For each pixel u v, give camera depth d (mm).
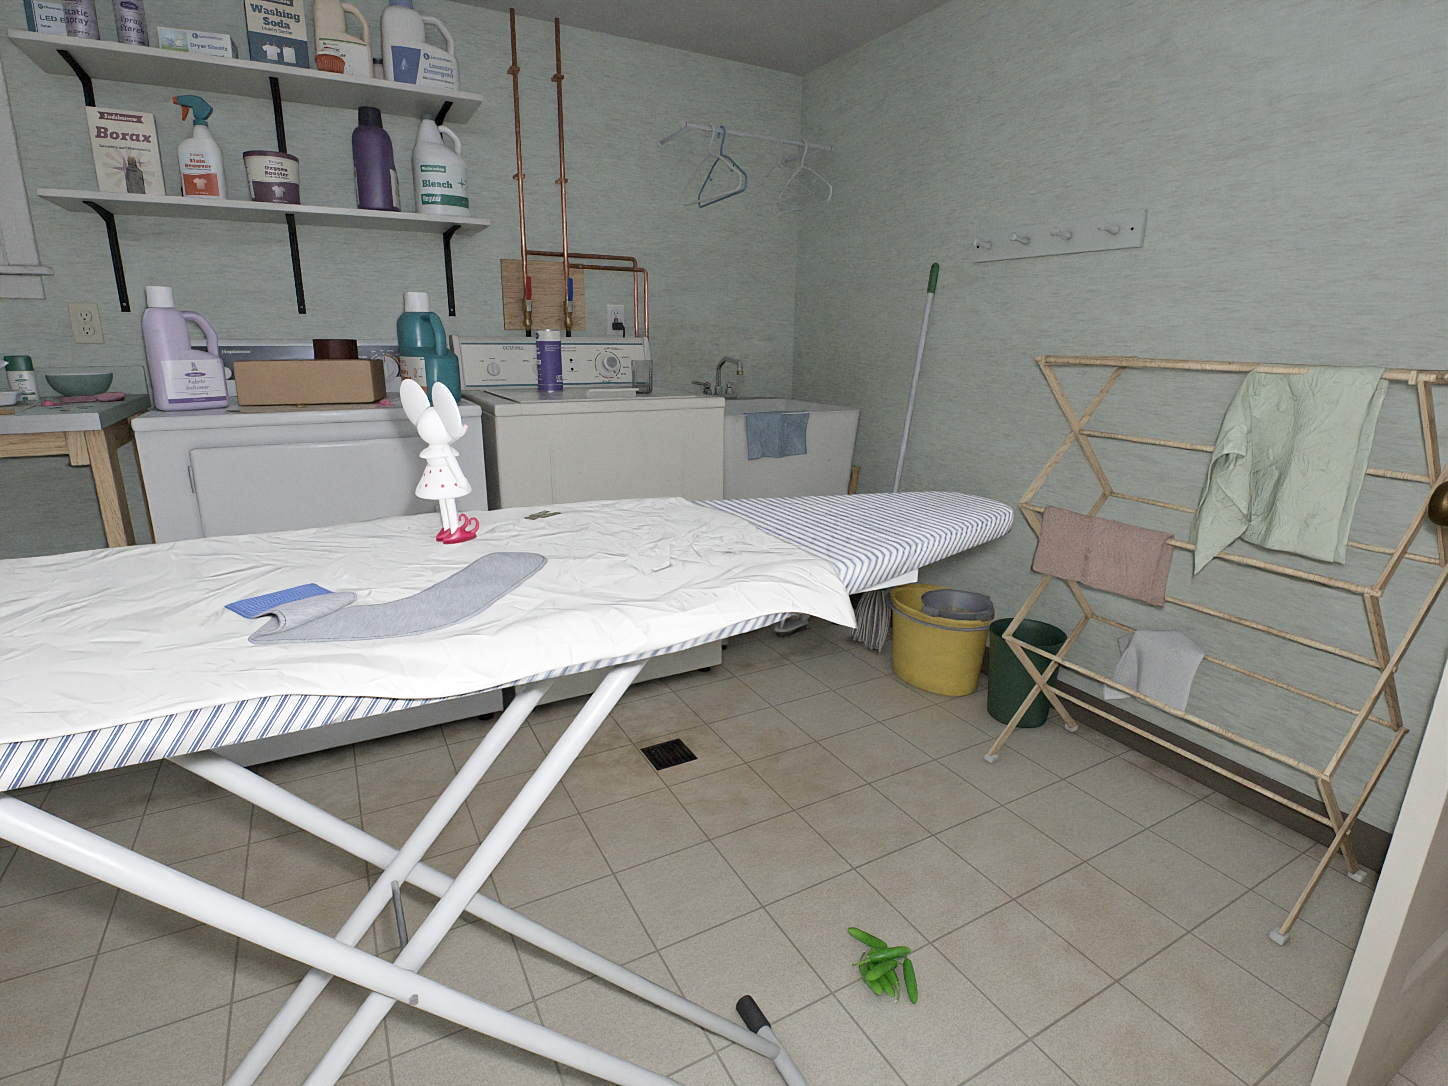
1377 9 1356
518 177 2463
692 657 2377
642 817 1702
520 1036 644
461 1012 608
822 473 2625
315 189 2232
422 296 1932
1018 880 1511
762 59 2756
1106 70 1841
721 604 533
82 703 374
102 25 1903
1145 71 1757
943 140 2337
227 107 2078
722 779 1854
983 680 2413
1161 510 1863
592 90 2555
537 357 2267
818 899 1457
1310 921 1397
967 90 2229
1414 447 1398
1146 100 1764
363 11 2179
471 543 673
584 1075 1095
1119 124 1831
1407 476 1234
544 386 2274
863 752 1984
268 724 400
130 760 371
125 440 2020
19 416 1565
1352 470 1158
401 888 1466
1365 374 1131
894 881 1507
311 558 627
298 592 537
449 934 1354
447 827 1654
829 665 2513
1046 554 1702
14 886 1434
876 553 671
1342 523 1200
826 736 2062
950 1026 1182
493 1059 1116
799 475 2578
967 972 1286
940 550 742
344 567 604
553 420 1970
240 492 1637
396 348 2262
